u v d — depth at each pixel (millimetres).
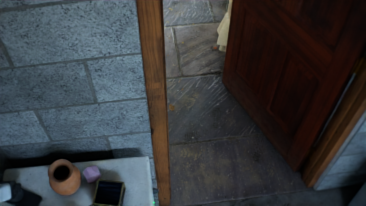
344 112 1690
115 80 1245
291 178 2310
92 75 1215
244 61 2364
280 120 2254
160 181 1966
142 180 1445
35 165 1657
